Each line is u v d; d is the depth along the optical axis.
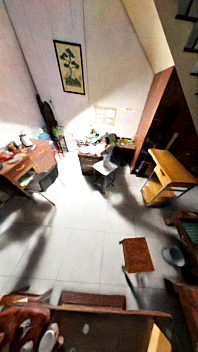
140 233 1.601
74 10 1.368
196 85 1.281
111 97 2.095
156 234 1.618
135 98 2.079
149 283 1.185
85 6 1.345
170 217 1.882
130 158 2.996
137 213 1.863
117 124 2.514
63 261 1.241
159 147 2.021
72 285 1.102
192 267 1.277
